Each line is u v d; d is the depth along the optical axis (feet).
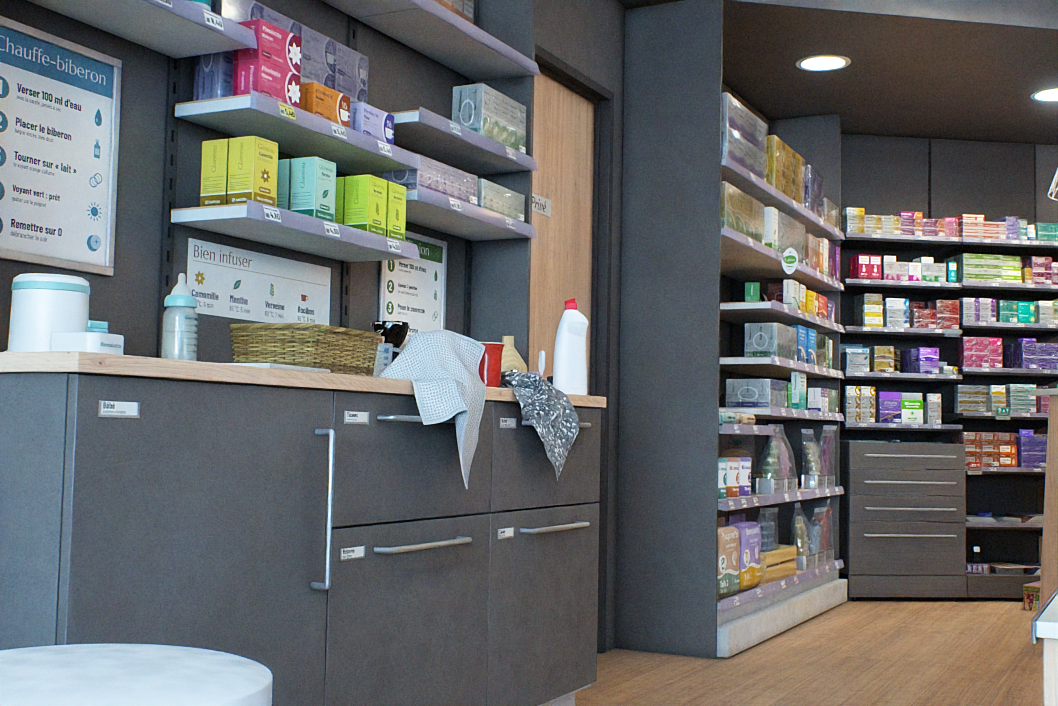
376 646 8.133
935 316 21.068
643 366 15.507
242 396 6.986
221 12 8.534
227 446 6.869
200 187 8.757
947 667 14.590
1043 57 17.744
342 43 10.293
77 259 7.739
